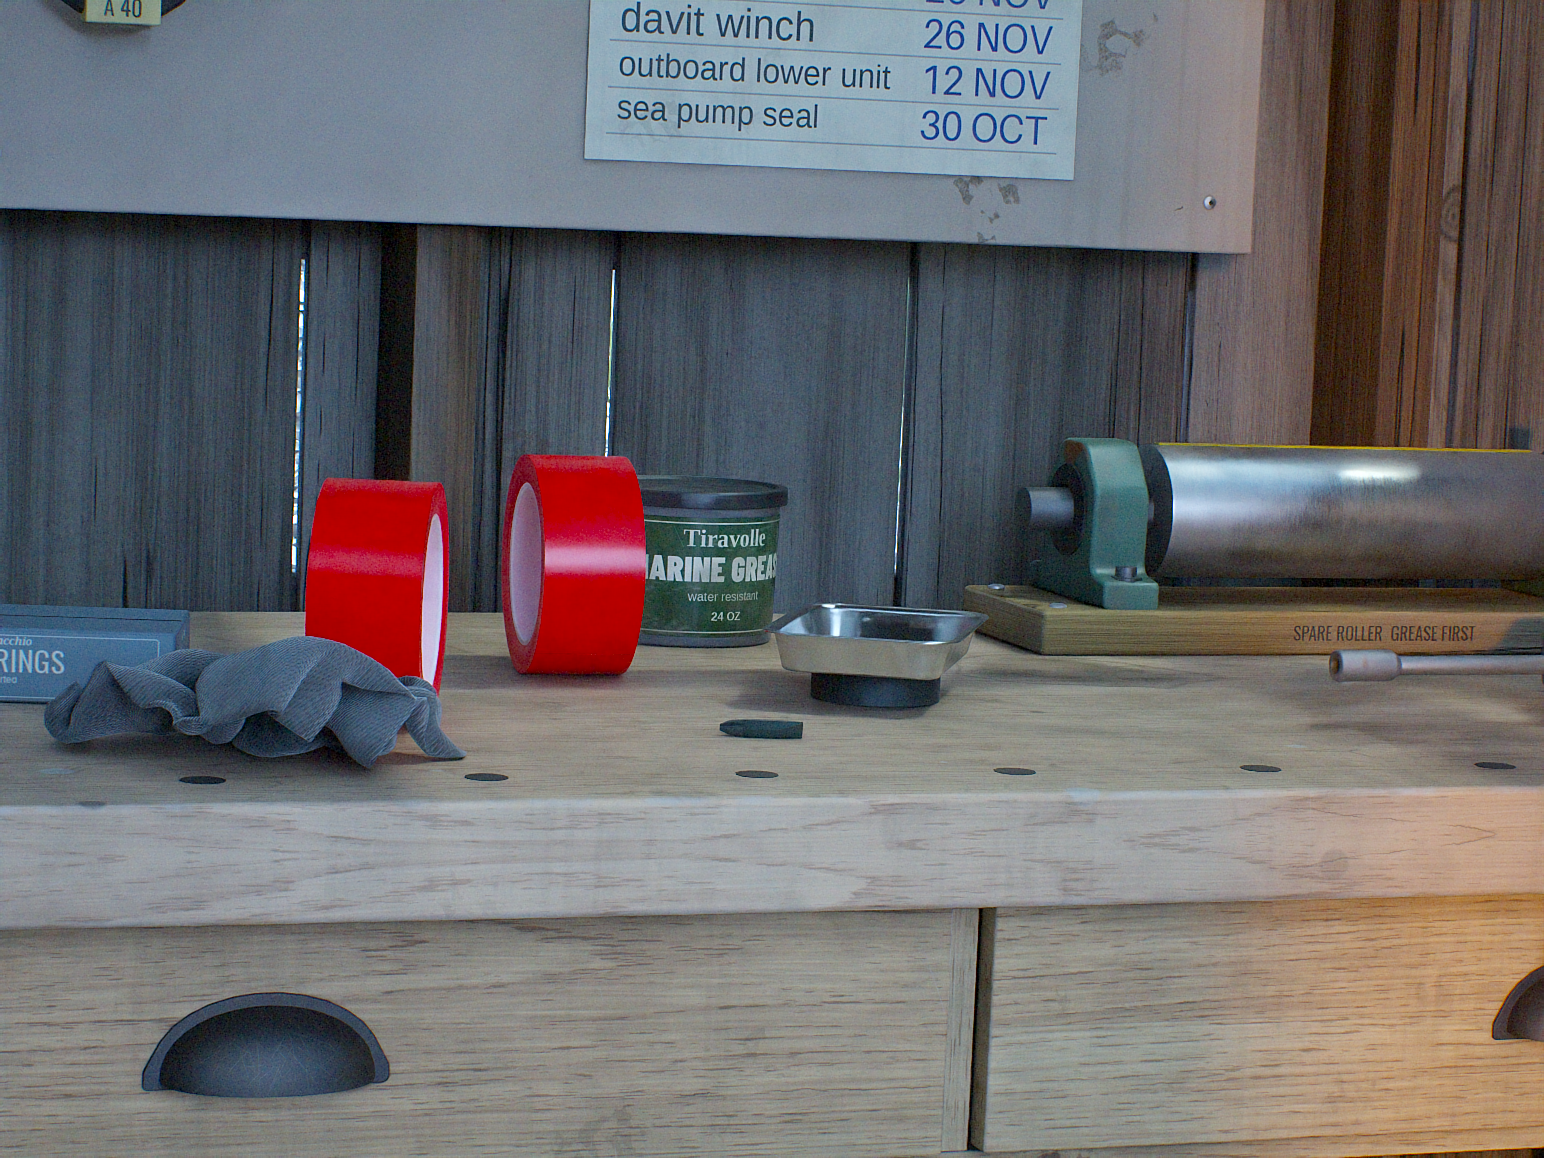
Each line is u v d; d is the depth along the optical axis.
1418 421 2.366
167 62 2.075
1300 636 2.140
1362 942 1.751
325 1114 1.600
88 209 2.071
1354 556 2.178
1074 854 1.636
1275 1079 1.744
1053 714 1.867
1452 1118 1.777
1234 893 1.663
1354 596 2.230
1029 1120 1.706
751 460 2.322
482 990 1.616
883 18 2.203
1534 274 2.481
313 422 2.232
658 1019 1.643
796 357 2.323
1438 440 2.472
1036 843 1.630
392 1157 1.612
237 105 2.090
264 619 2.103
